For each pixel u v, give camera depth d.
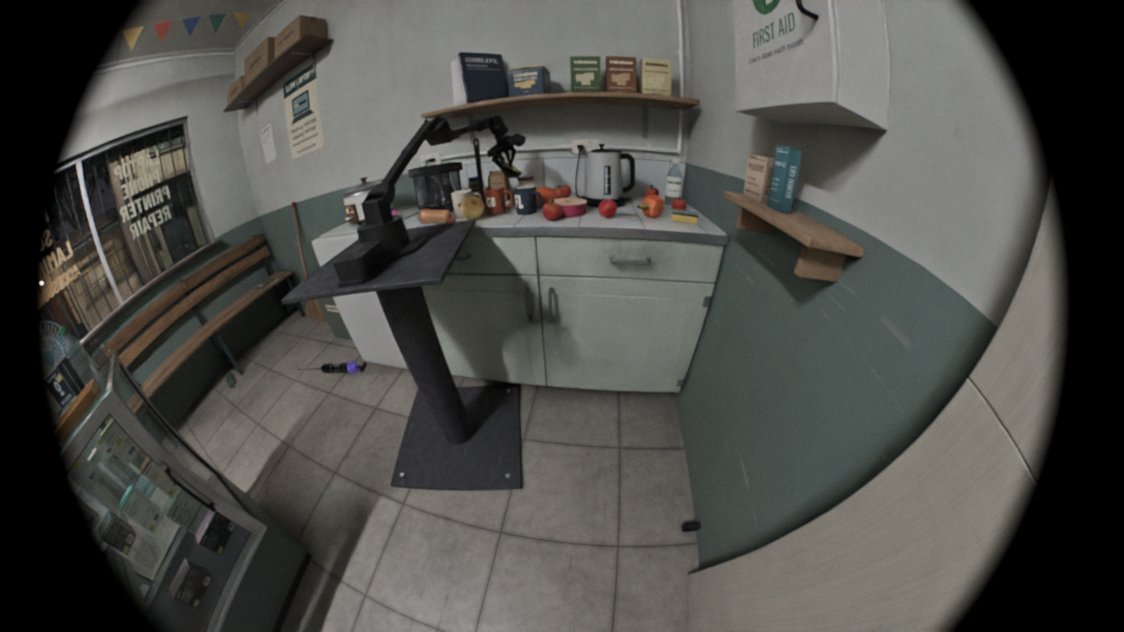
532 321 1.042
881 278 0.221
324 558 0.542
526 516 0.806
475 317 1.068
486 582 0.598
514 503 0.848
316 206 1.491
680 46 0.810
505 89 0.972
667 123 1.036
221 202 1.172
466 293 1.012
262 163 1.314
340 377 1.365
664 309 0.927
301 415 1.094
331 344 1.632
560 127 1.124
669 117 1.019
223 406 1.005
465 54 0.833
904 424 0.151
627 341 1.025
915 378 0.149
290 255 1.774
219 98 0.801
